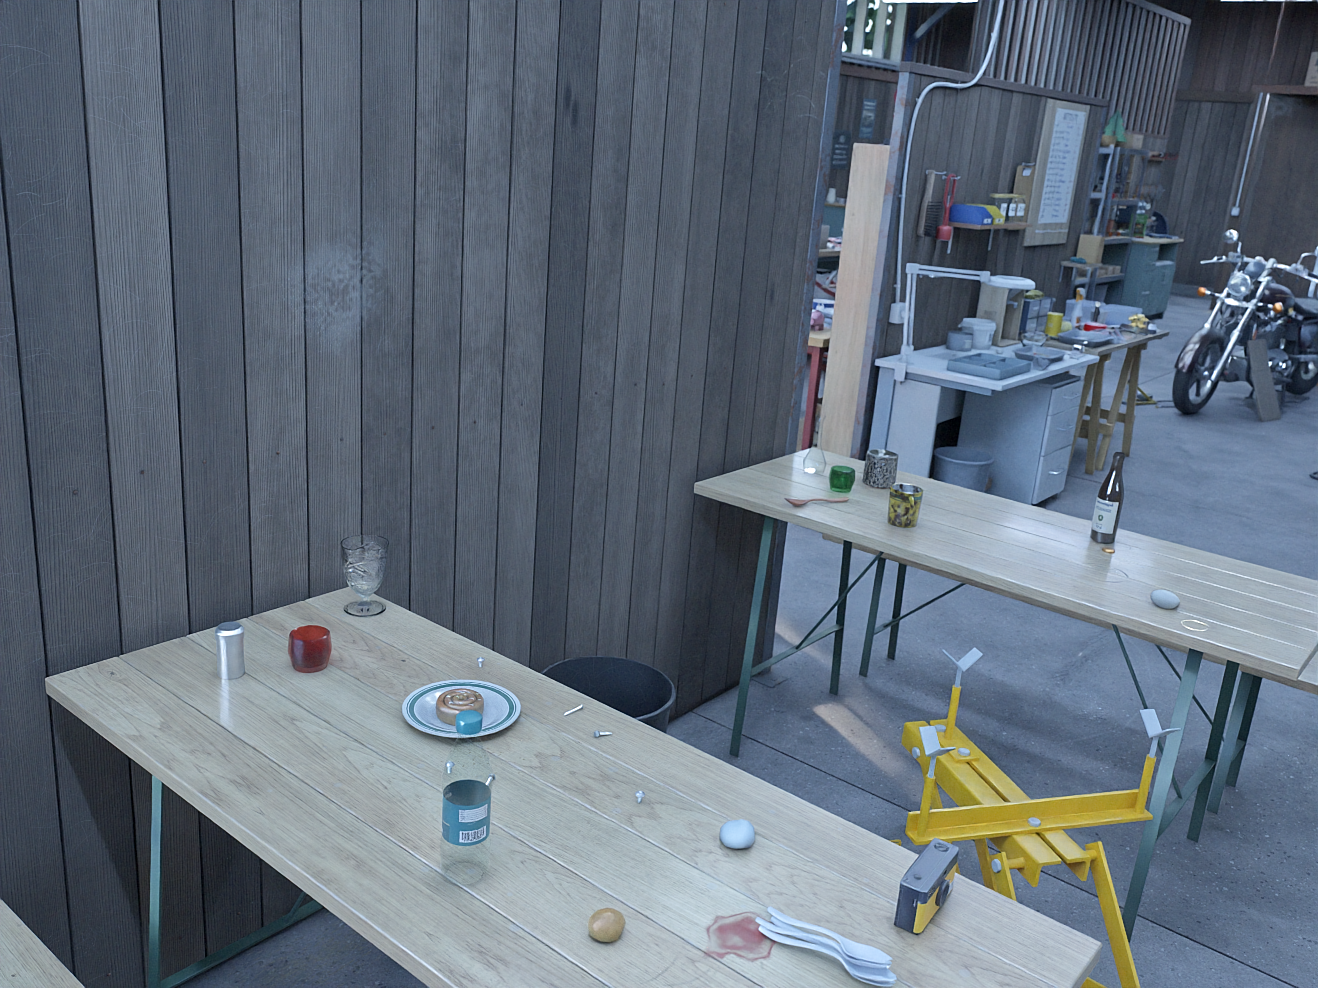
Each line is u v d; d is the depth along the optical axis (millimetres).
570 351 2649
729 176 2948
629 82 2582
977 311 5805
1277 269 14825
